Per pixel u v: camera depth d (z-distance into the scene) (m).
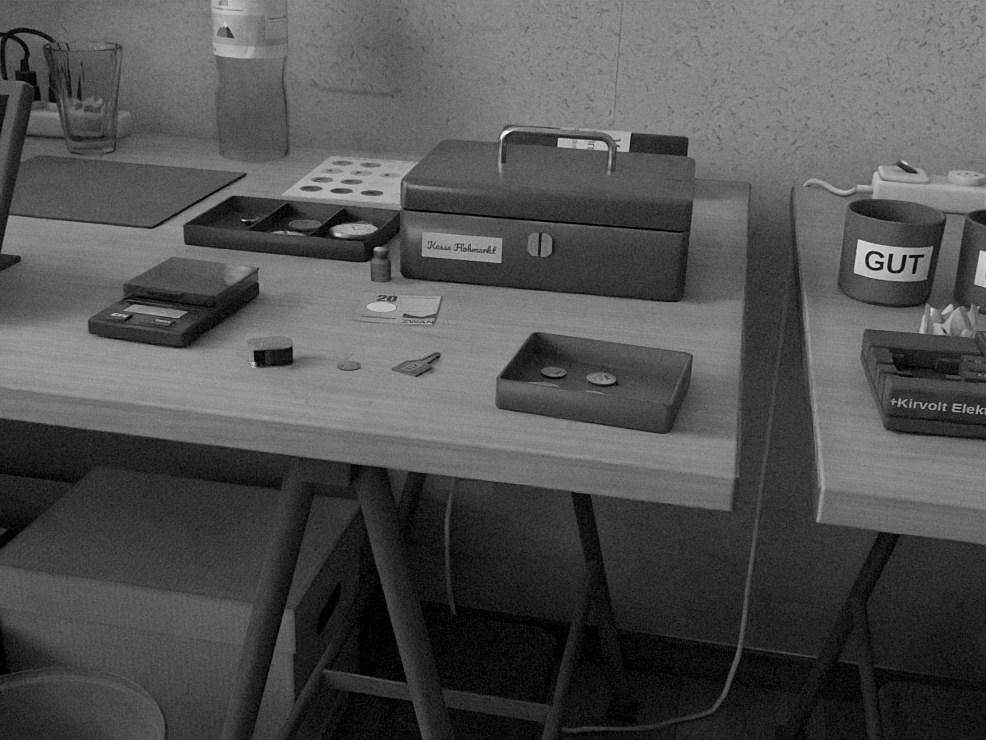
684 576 1.749
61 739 1.371
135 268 1.079
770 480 1.669
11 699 1.340
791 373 1.607
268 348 0.874
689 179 1.083
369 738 1.438
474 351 0.925
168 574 1.453
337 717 1.644
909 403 0.805
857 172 1.497
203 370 0.871
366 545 1.839
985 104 1.439
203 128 1.647
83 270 1.068
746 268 1.155
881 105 1.463
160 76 1.632
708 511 1.704
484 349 0.929
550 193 1.029
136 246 1.139
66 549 1.497
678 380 0.879
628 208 1.022
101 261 1.094
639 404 0.796
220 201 1.299
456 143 1.186
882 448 0.793
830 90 1.468
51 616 1.476
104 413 0.826
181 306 0.948
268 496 1.640
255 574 1.460
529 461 0.775
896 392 0.803
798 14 1.444
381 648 1.836
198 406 0.814
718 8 1.460
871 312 1.044
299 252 1.126
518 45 1.523
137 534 1.536
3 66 1.518
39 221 1.204
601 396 0.802
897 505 0.736
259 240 1.130
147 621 1.443
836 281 1.121
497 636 1.643
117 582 1.433
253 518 1.584
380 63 1.566
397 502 1.800
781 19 1.450
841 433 0.813
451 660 1.589
